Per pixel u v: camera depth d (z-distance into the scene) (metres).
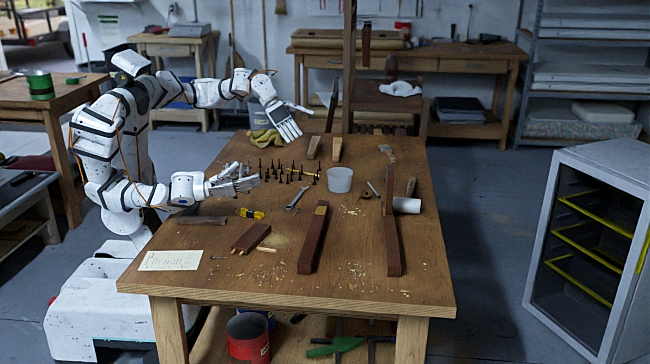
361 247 1.667
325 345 2.026
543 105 4.962
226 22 4.972
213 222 1.792
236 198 1.983
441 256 1.621
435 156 4.421
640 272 1.981
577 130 4.502
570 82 4.345
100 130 1.625
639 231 1.902
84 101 3.421
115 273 2.280
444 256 1.621
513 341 2.352
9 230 2.829
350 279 1.507
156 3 4.972
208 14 4.960
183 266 1.563
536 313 2.477
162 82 2.008
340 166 2.279
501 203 3.616
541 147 4.630
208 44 4.927
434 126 4.510
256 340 1.826
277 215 1.863
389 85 2.836
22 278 2.779
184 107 4.932
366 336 2.074
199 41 4.520
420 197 2.001
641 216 1.885
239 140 2.578
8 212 2.576
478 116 4.543
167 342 1.647
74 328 2.011
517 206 3.576
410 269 1.555
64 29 7.811
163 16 5.017
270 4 4.855
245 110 5.325
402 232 1.756
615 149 2.221
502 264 2.922
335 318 2.173
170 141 4.730
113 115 1.658
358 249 1.656
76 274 2.176
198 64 4.670
